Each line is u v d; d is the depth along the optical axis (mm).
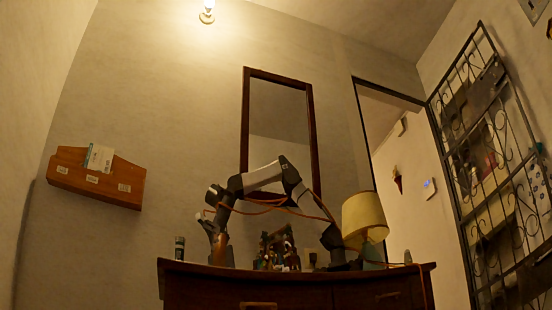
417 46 2548
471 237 1735
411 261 1051
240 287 808
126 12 1766
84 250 1044
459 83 2100
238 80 1807
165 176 1360
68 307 896
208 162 1478
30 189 1017
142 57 1642
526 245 1262
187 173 1409
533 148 1262
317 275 874
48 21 1056
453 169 2065
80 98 1369
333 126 1893
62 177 1090
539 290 1007
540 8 1293
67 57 1363
